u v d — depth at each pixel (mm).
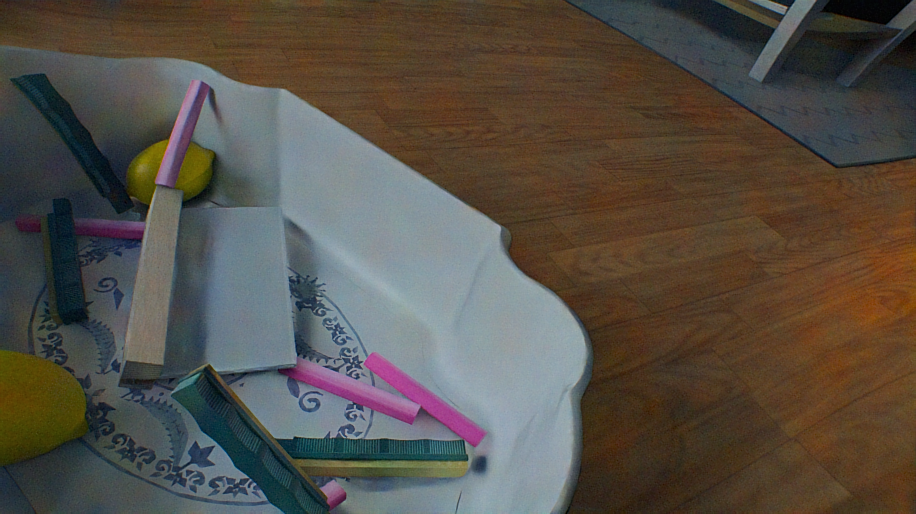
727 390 449
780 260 635
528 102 833
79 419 256
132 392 298
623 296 516
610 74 1034
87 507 248
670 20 1594
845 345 534
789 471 395
